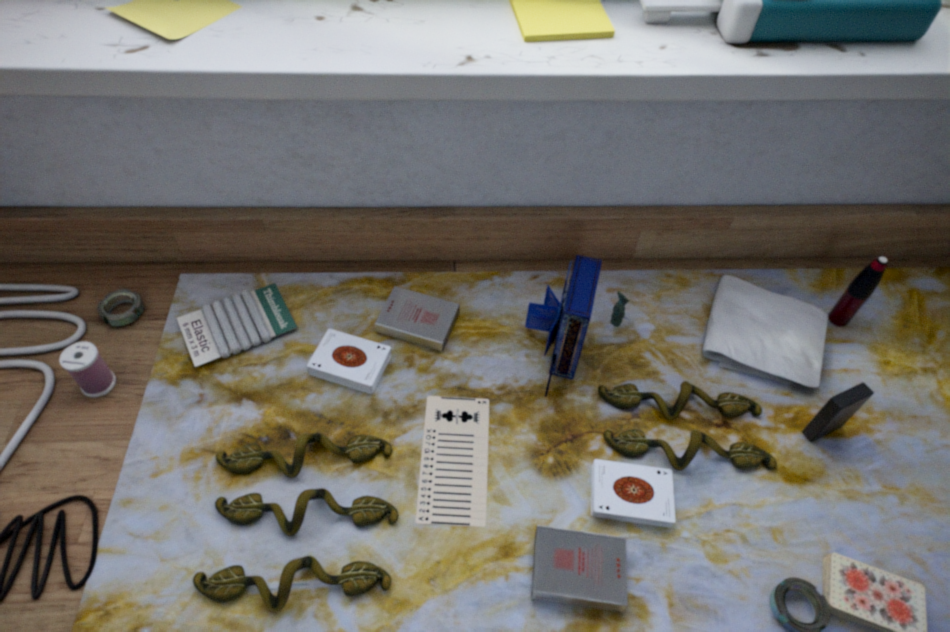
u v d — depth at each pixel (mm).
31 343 624
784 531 535
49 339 627
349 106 578
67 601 488
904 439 590
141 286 670
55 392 593
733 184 664
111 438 567
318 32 554
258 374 609
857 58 554
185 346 625
